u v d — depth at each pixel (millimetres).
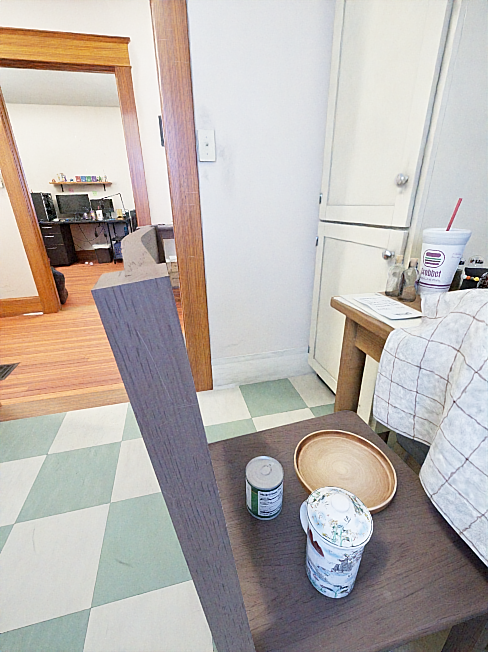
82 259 5819
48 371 1902
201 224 1326
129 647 706
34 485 1124
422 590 426
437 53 732
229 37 1111
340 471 607
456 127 791
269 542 490
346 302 703
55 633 732
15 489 1110
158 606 777
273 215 1399
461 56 727
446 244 666
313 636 383
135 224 4936
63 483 1129
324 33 1174
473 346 388
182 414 164
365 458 636
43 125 4931
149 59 2392
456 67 734
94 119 5054
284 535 500
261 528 512
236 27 1104
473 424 386
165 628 736
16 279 2772
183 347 149
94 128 5100
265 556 471
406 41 824
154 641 715
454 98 761
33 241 2671
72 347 2218
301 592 427
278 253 1476
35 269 2760
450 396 413
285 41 1155
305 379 1746
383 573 446
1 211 2549
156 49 1065
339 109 1156
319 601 417
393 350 529
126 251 220
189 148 1201
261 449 675
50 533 957
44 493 1091
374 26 933
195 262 1380
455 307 445
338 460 633
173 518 193
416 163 827
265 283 1521
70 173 5263
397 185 870
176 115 1149
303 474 603
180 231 1313
